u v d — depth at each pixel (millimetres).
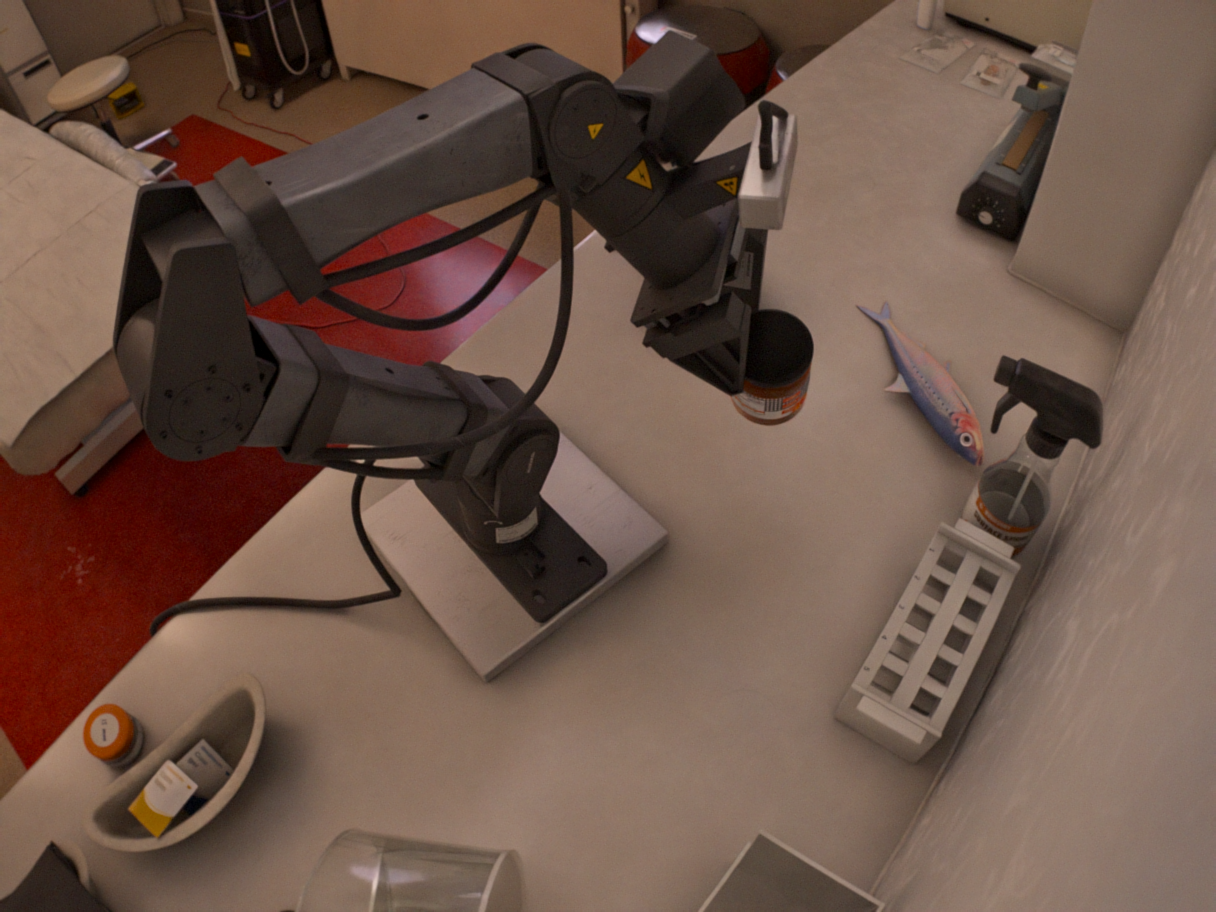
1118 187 738
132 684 644
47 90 3139
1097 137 716
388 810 583
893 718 543
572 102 417
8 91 3038
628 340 860
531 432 591
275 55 2997
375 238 2580
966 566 621
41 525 1959
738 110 514
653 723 620
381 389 485
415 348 2268
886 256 930
